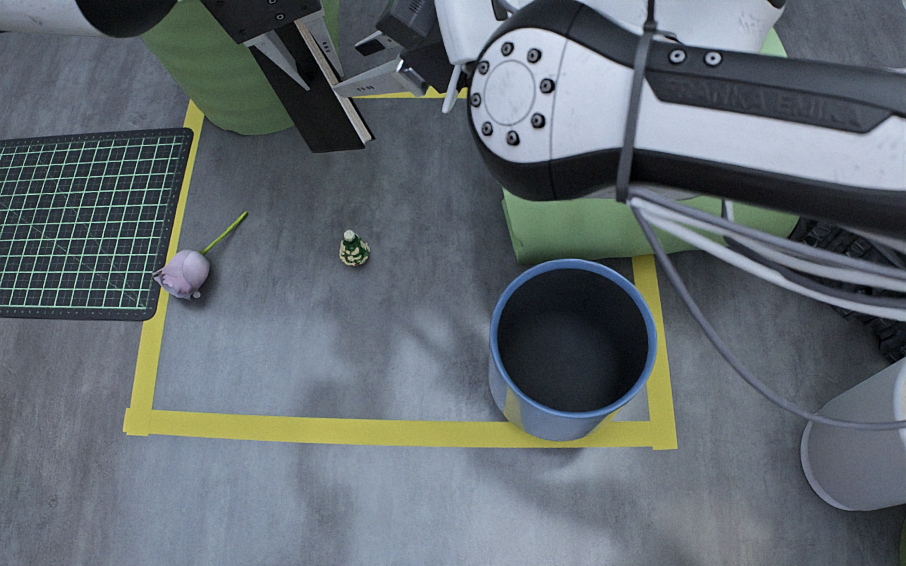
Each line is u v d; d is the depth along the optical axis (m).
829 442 0.659
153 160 0.917
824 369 0.775
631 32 0.276
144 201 0.890
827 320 0.801
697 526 0.707
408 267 0.843
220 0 0.463
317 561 0.703
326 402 0.776
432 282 0.834
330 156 0.913
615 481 0.732
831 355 0.782
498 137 0.312
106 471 0.744
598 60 0.280
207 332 0.813
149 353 0.803
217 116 0.891
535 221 0.679
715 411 0.760
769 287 0.821
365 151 0.915
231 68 0.765
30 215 0.888
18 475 0.740
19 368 0.797
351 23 1.015
